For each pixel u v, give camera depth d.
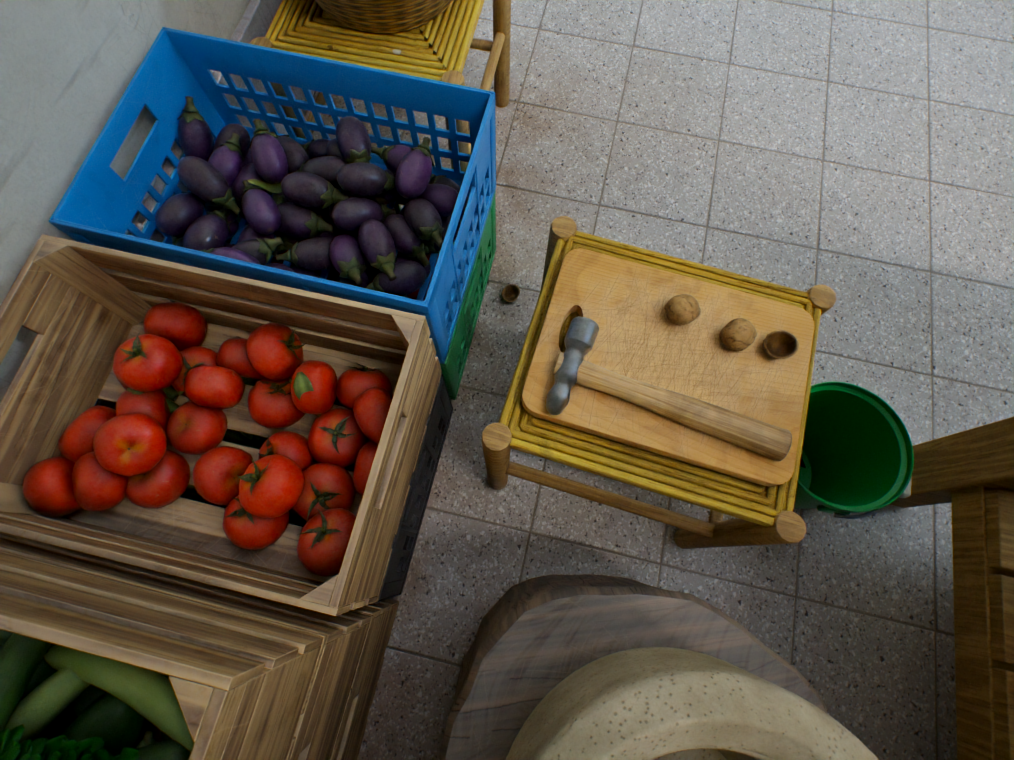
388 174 0.714
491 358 0.943
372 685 0.748
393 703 0.778
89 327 0.682
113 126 0.654
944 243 1.022
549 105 1.117
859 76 1.147
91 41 0.639
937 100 1.129
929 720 0.776
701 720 0.324
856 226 1.032
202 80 0.765
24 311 0.594
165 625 0.380
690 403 0.533
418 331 0.568
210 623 0.428
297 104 0.765
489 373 0.935
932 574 0.838
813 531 0.857
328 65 0.685
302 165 0.732
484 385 0.928
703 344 0.578
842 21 1.196
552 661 0.526
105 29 0.653
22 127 0.584
